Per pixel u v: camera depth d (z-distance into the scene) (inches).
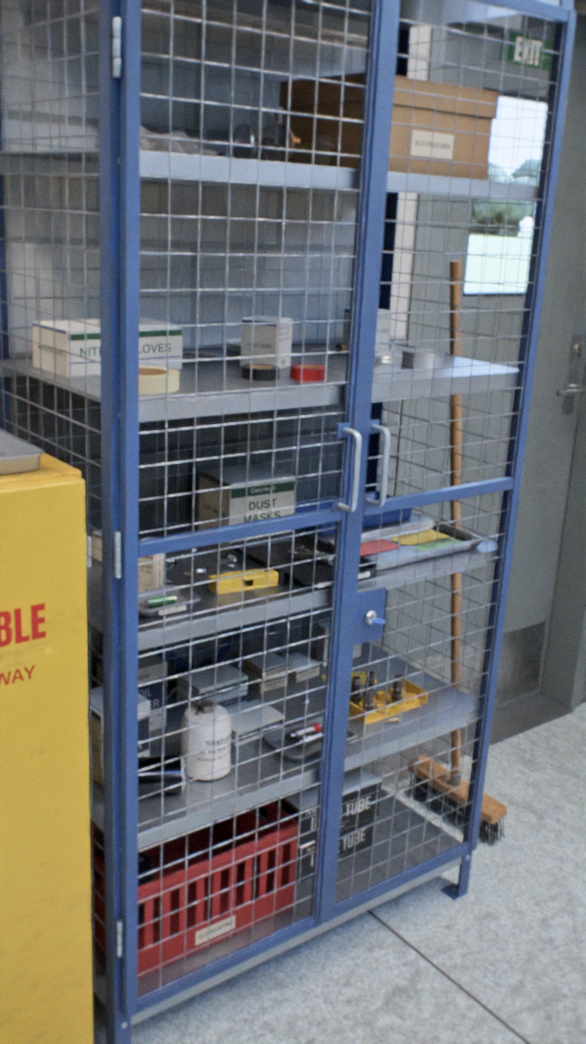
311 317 85.43
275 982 79.40
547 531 121.52
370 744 78.17
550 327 111.74
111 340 54.83
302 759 72.27
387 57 59.82
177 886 68.20
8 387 70.02
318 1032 74.75
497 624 81.64
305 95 69.33
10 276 68.71
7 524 53.99
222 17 73.13
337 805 75.30
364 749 77.40
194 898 81.00
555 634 126.46
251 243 78.89
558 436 117.86
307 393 64.34
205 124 74.55
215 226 77.38
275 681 86.18
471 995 79.08
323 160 69.09
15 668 56.63
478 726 85.13
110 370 55.33
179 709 82.01
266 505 78.12
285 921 79.28
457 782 100.52
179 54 71.86
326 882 76.94
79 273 71.71
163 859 85.61
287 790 73.09
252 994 78.05
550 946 84.92
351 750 77.16
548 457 117.77
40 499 54.79
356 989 79.11
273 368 66.58
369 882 80.91
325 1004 77.44
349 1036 74.53
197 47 72.61
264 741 77.79
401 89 61.73
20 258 68.80
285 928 76.32
